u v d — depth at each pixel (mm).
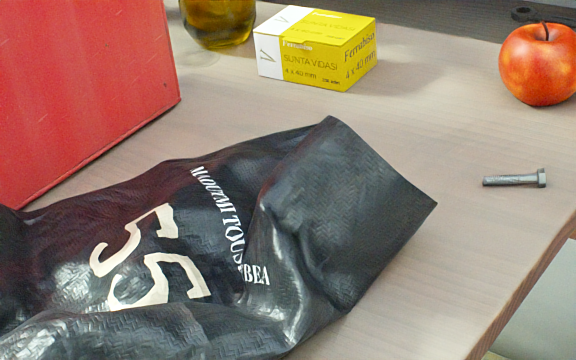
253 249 569
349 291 574
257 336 512
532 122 750
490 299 570
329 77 827
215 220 624
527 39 748
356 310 574
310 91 836
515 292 577
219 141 774
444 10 1167
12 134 679
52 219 683
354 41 821
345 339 553
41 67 686
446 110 781
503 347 1507
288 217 565
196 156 756
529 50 742
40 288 620
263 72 868
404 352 538
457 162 709
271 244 546
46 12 678
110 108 759
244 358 503
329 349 547
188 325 510
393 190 550
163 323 506
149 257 583
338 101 814
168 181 686
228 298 588
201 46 947
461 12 1156
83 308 574
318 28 837
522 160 702
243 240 618
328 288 566
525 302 1429
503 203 657
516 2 1166
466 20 1133
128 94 773
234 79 873
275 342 512
